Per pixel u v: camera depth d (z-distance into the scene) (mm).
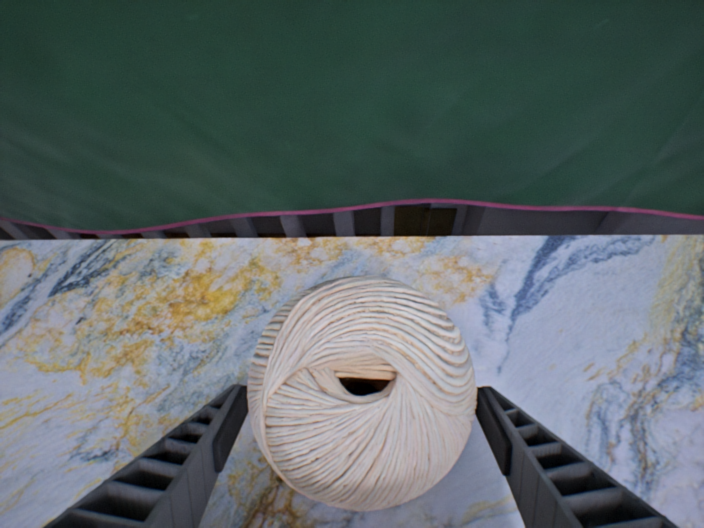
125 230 241
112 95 168
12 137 181
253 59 159
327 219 1075
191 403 194
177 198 224
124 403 196
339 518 168
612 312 201
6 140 183
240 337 208
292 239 234
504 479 170
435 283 215
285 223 517
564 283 210
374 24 150
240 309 215
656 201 217
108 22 145
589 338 196
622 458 171
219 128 188
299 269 224
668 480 165
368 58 162
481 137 196
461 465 174
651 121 178
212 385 197
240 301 218
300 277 222
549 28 149
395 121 189
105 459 184
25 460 186
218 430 127
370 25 151
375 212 1040
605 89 166
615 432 176
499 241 224
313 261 226
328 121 186
